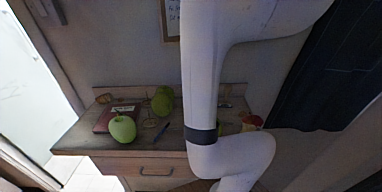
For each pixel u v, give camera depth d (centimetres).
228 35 14.4
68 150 44.1
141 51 52.5
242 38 16.3
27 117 119.1
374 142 59.4
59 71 58.4
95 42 51.5
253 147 24.2
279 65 52.8
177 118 52.2
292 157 87.6
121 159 46.0
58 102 147.9
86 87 64.0
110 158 46.0
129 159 45.7
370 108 61.2
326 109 55.6
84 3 44.3
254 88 59.4
